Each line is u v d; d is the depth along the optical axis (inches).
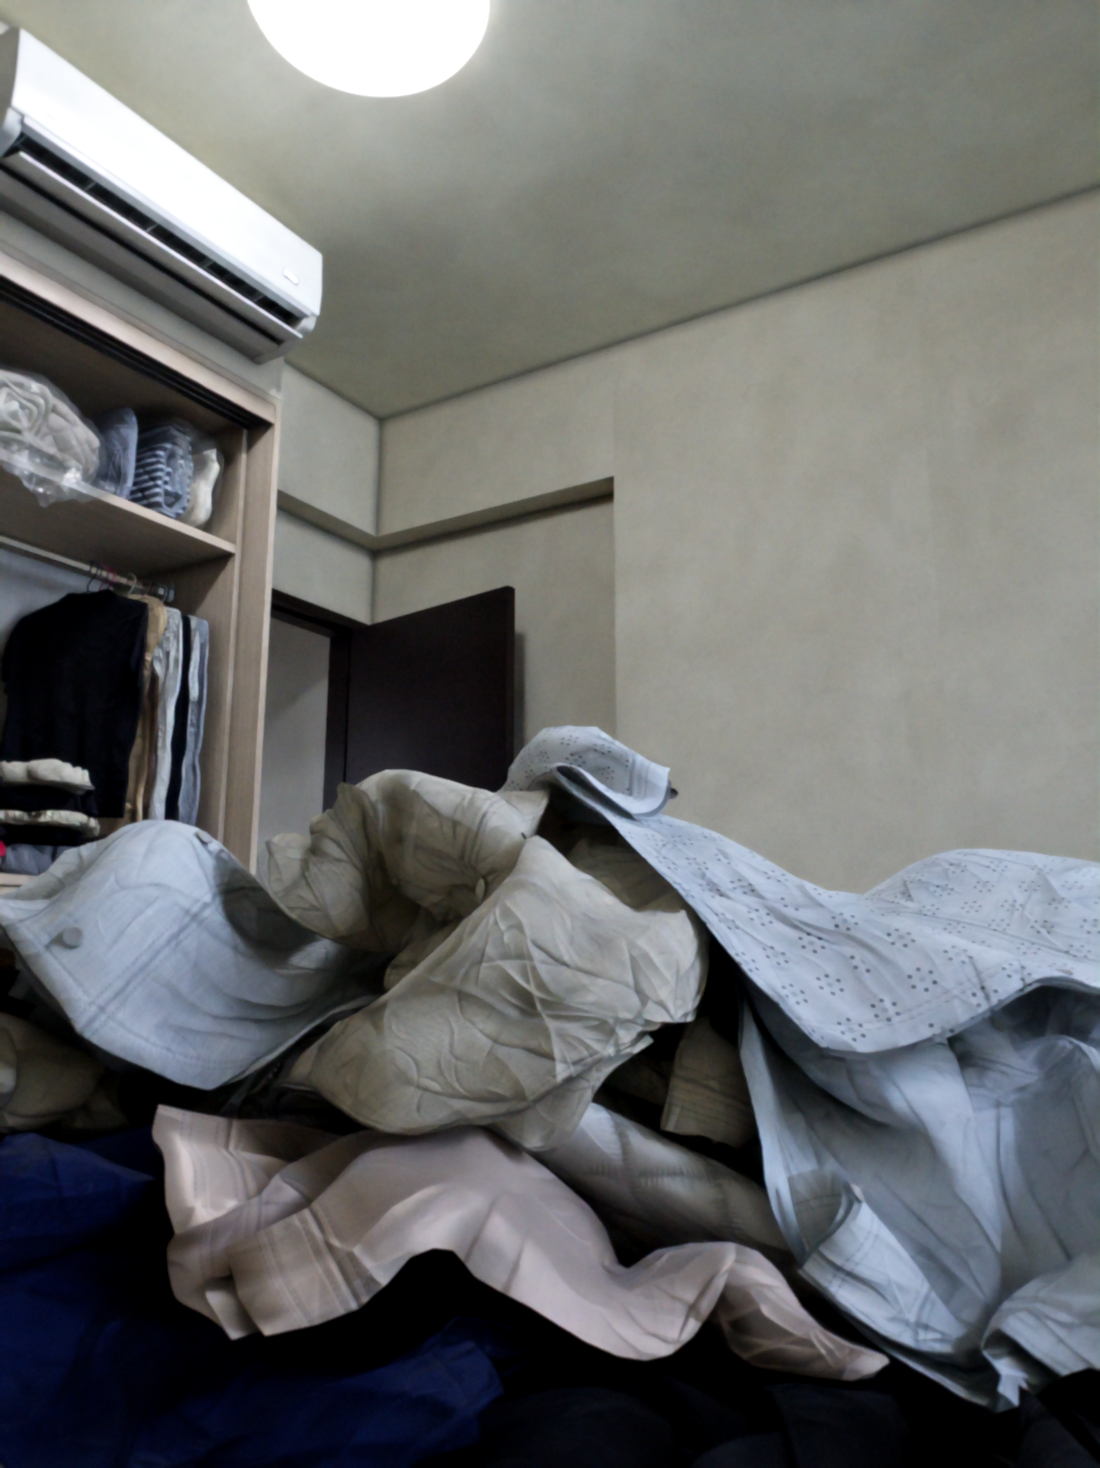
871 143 117.98
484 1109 19.68
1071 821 114.48
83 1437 15.61
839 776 128.13
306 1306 15.64
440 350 157.47
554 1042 19.85
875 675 128.02
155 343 113.98
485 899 22.58
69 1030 26.47
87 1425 15.78
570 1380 18.03
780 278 141.01
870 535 131.34
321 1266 16.43
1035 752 117.49
